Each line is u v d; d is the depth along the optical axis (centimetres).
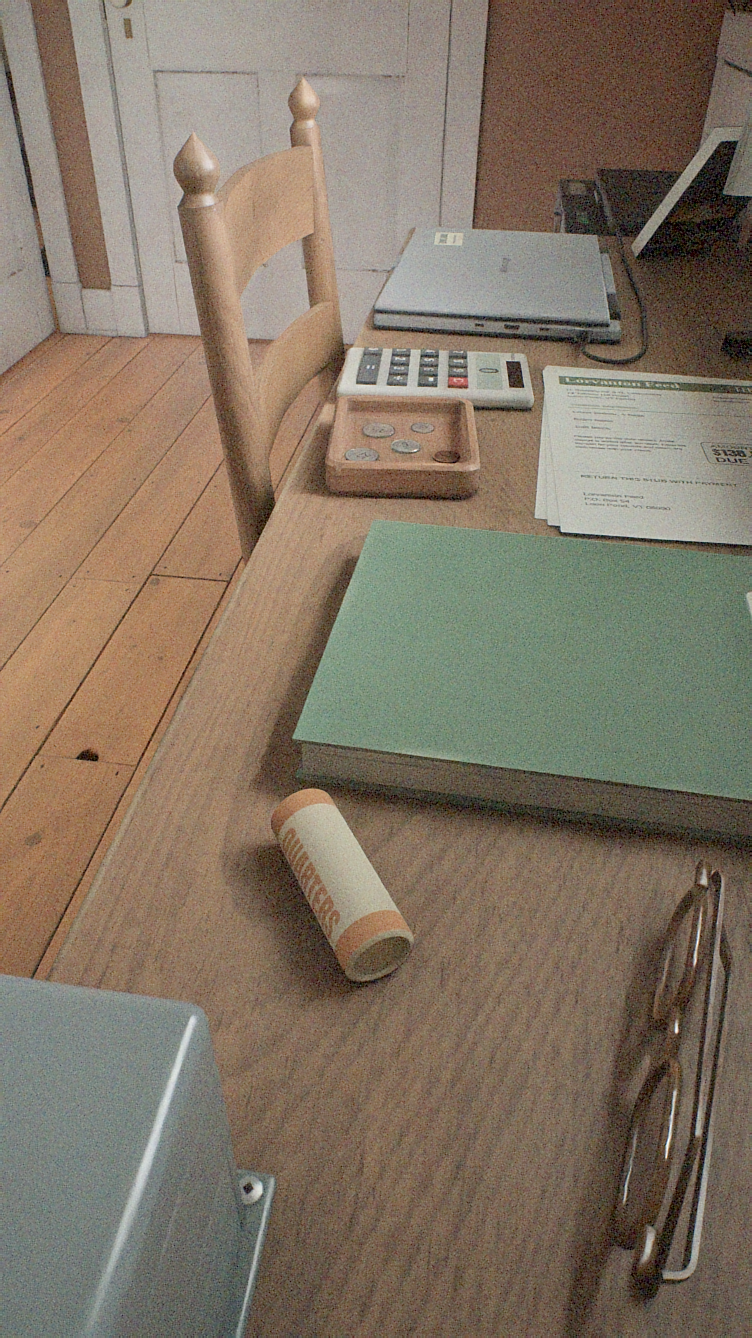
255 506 64.8
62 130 275.4
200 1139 18.3
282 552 52.7
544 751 35.9
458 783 36.6
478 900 33.2
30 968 115.3
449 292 86.6
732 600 44.6
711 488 59.0
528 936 32.0
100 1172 15.1
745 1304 23.1
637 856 34.9
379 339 82.9
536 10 239.6
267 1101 27.2
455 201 269.7
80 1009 17.4
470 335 84.0
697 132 251.1
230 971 30.7
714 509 56.8
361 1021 29.3
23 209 283.9
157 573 190.2
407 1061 28.3
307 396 268.7
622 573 46.5
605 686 39.2
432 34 246.6
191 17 252.5
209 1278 20.4
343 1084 27.7
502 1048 28.6
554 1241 24.3
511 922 32.4
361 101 259.4
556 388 72.8
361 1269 23.7
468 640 41.8
